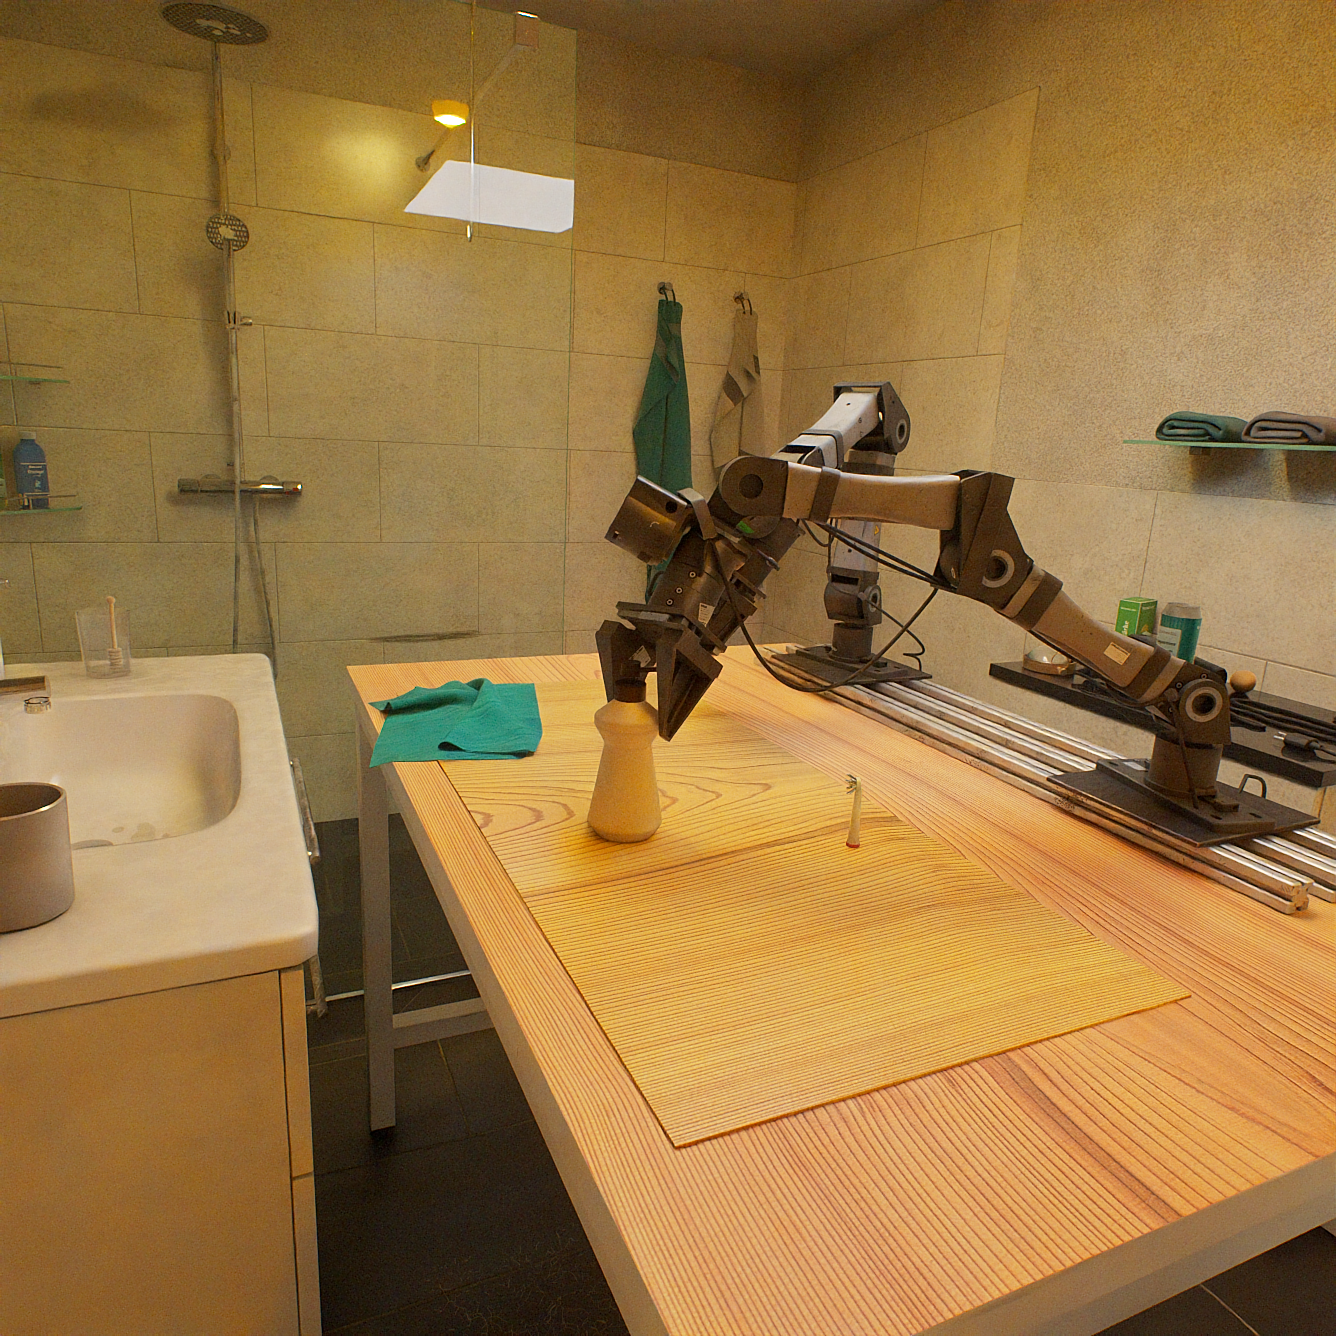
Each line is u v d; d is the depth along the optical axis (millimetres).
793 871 873
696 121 2961
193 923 757
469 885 819
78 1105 712
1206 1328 1412
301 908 788
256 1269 807
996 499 898
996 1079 601
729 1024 640
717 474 3175
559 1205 1575
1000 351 2364
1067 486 2200
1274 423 1646
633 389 3080
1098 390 2116
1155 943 781
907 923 788
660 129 2921
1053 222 2202
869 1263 461
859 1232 479
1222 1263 551
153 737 1369
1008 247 2321
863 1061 609
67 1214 728
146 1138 739
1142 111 1977
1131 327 2030
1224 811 953
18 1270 723
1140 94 1979
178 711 1379
